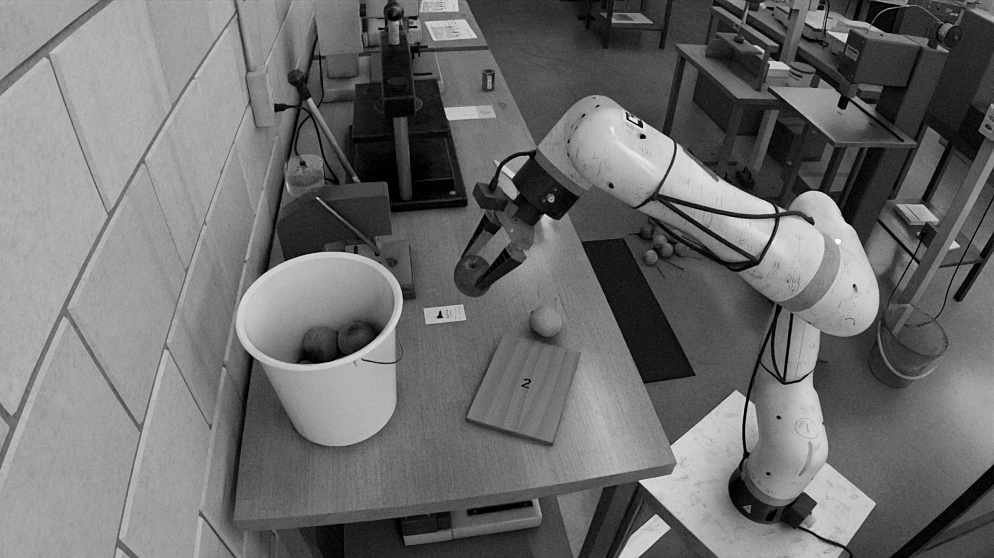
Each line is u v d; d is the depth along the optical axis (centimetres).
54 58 53.4
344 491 97.8
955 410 214.4
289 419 108.4
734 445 129.8
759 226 74.0
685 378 227.8
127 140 72.2
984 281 281.6
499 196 86.9
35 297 49.0
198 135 102.8
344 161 122.8
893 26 524.7
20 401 45.5
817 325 81.0
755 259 74.2
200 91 105.2
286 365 84.9
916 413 213.9
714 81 260.3
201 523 85.0
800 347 107.8
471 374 118.7
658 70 474.1
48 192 52.4
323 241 126.9
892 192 310.8
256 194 146.4
